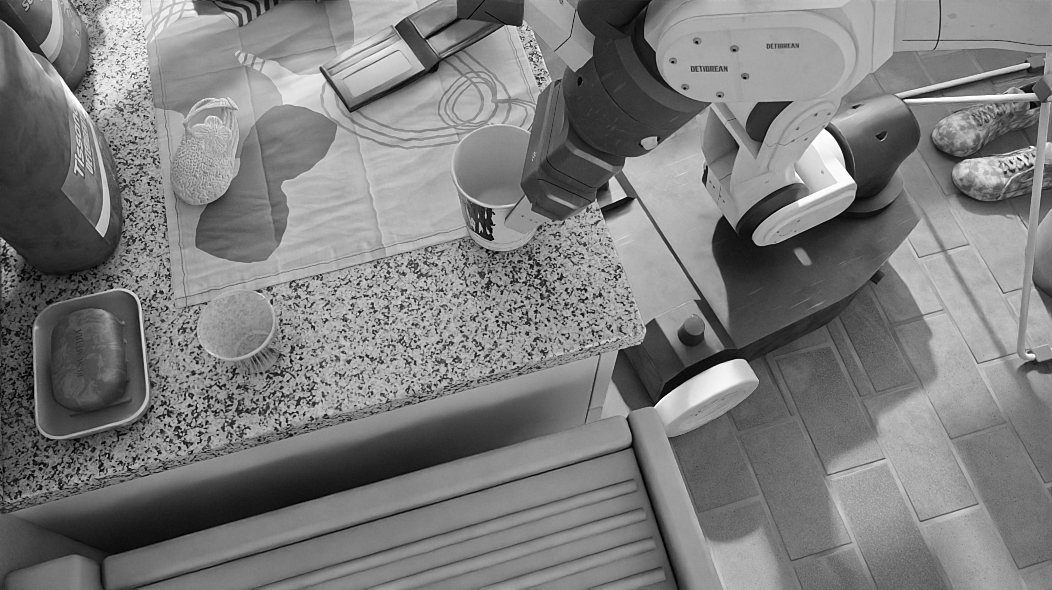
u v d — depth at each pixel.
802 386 1.681
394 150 0.835
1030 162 1.815
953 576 1.524
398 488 0.749
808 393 1.675
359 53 0.875
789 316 1.562
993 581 1.521
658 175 1.697
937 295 1.773
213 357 0.739
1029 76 2.030
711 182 1.533
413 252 0.785
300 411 0.718
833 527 1.561
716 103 1.305
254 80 0.872
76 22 0.862
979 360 1.707
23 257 0.757
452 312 0.759
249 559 0.737
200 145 0.785
